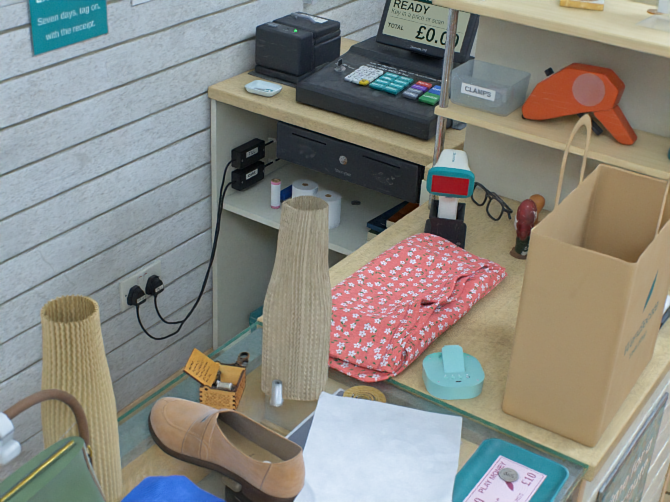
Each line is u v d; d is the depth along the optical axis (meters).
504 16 1.775
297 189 2.684
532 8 1.786
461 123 2.468
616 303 1.324
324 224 1.392
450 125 2.438
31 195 2.235
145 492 1.301
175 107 2.545
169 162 2.593
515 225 1.886
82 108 2.280
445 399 1.518
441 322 1.633
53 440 1.222
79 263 2.450
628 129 1.831
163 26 2.416
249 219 2.936
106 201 2.443
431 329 1.615
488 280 1.758
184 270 2.792
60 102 2.220
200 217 2.777
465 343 1.651
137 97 2.418
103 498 1.174
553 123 1.911
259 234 3.005
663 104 1.861
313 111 2.498
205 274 2.881
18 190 2.199
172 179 2.644
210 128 2.693
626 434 1.623
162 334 2.801
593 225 1.608
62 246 2.366
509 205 2.097
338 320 1.638
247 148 2.763
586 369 1.390
